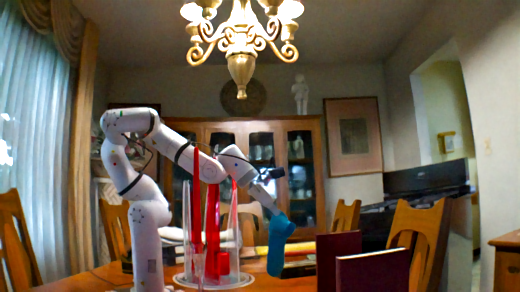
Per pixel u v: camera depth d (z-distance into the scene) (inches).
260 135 133.85
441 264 25.28
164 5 98.67
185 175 126.27
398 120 130.63
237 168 40.66
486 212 67.94
